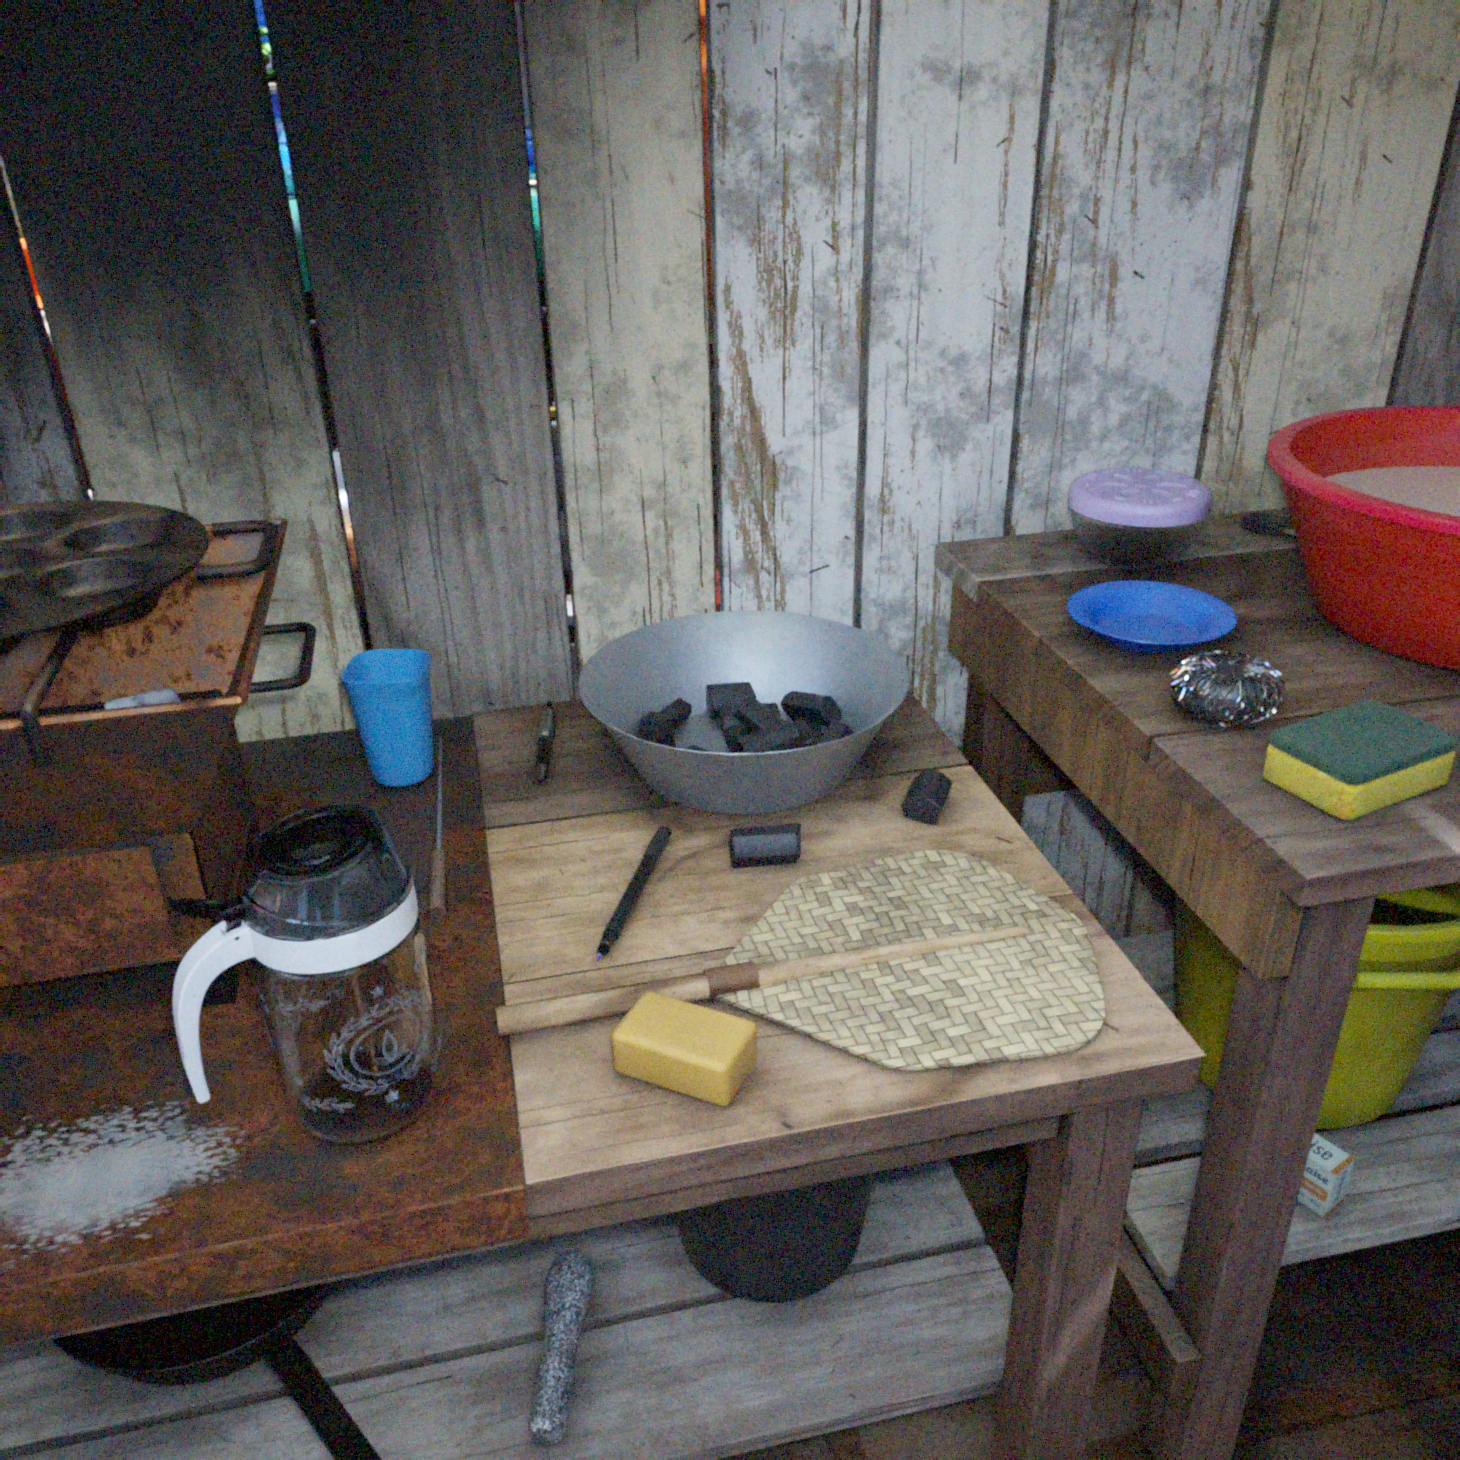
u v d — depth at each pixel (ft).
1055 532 3.986
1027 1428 3.055
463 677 3.881
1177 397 4.004
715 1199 2.493
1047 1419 3.034
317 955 2.082
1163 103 3.583
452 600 3.763
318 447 3.481
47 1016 2.644
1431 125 3.792
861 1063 2.479
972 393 3.841
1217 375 4.010
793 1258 3.338
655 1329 3.399
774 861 3.066
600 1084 2.441
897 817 3.272
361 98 3.134
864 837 3.192
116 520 2.693
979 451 3.932
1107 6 3.433
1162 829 2.854
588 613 3.880
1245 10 3.521
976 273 3.678
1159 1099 3.789
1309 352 4.038
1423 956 3.260
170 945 2.556
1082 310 3.802
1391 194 3.861
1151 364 3.932
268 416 3.416
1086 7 3.422
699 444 3.719
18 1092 2.452
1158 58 3.525
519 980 2.723
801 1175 2.518
